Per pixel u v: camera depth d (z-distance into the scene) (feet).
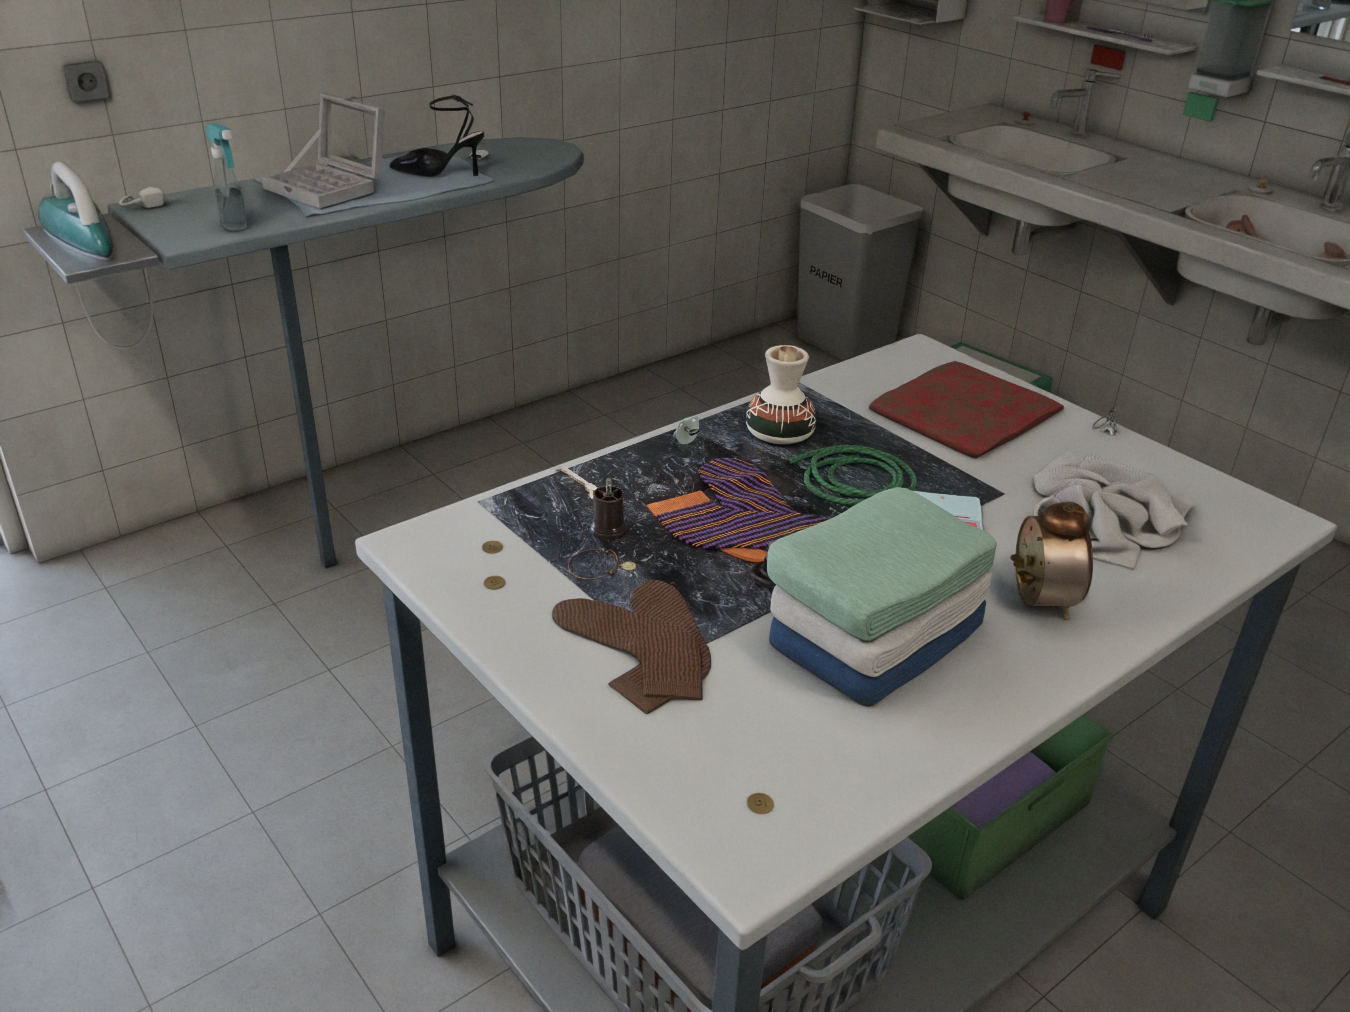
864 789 4.145
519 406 12.267
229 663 8.823
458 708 8.495
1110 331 11.760
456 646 4.751
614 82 11.227
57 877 7.167
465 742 8.215
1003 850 6.370
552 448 11.577
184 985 6.586
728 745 4.305
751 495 5.666
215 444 10.304
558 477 5.788
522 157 9.607
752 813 4.038
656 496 5.672
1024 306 12.469
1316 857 7.588
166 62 8.697
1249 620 5.984
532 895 6.129
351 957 6.766
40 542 9.712
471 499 5.612
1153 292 11.260
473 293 11.289
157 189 8.356
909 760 4.269
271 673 8.745
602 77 11.119
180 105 8.890
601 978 5.748
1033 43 11.399
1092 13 10.835
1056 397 6.662
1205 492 5.862
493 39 10.250
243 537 10.174
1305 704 8.801
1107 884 6.457
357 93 9.705
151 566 9.791
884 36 12.756
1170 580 5.236
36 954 6.721
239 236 7.976
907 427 6.310
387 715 8.414
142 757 8.007
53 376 9.188
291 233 8.140
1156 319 11.327
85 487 9.744
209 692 8.556
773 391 6.038
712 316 13.465
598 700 4.483
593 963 5.750
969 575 4.610
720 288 13.345
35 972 6.625
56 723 8.250
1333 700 8.847
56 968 6.650
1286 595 5.869
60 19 8.154
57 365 9.170
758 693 4.542
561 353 12.306
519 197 11.133
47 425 9.326
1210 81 9.834
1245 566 5.343
